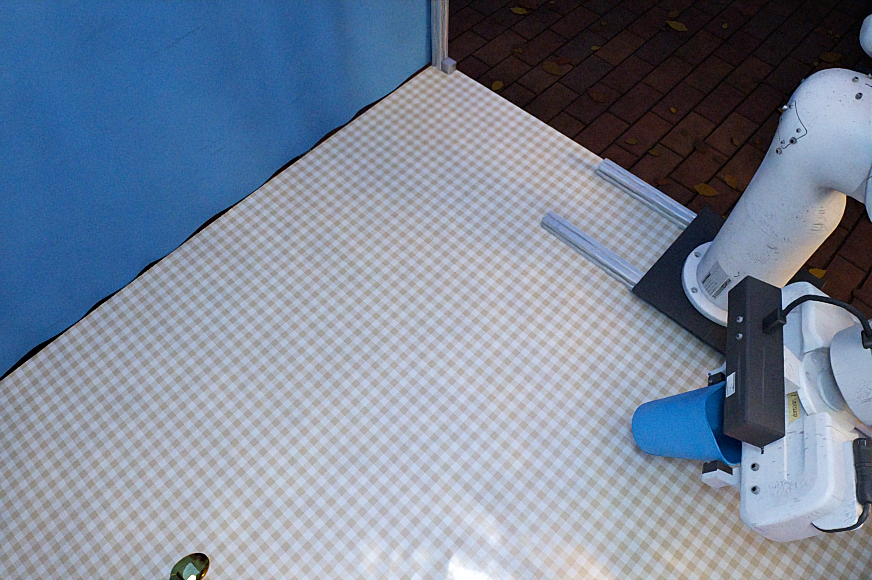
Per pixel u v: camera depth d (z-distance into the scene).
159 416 0.713
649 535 0.638
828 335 0.449
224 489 0.669
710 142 1.995
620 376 0.732
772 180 0.577
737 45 2.250
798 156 0.533
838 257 1.758
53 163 0.628
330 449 0.691
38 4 0.524
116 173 0.692
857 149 0.496
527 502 0.658
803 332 0.450
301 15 0.765
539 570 0.623
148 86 0.664
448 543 0.638
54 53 0.559
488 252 0.826
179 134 0.734
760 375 0.408
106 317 0.782
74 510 0.657
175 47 0.654
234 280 0.809
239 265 0.821
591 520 0.647
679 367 0.736
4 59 0.533
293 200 0.877
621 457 0.682
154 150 0.720
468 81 1.000
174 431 0.703
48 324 0.749
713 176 1.926
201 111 0.732
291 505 0.660
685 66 2.191
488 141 0.930
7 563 0.628
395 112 0.965
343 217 0.860
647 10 2.369
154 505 0.660
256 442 0.696
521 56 2.222
